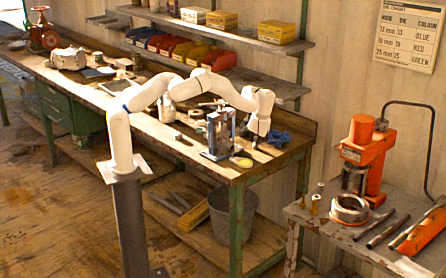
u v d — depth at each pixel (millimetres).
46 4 4613
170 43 3007
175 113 2697
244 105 2117
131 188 2236
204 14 2681
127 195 2244
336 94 2348
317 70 2413
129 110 2094
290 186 2813
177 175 3469
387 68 2117
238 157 2295
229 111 2269
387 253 1835
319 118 2516
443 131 2004
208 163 2274
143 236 2409
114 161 2197
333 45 2299
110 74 3445
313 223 2009
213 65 2638
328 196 2190
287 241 2183
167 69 3317
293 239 2151
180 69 3274
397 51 2019
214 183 3458
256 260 2645
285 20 2469
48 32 3798
